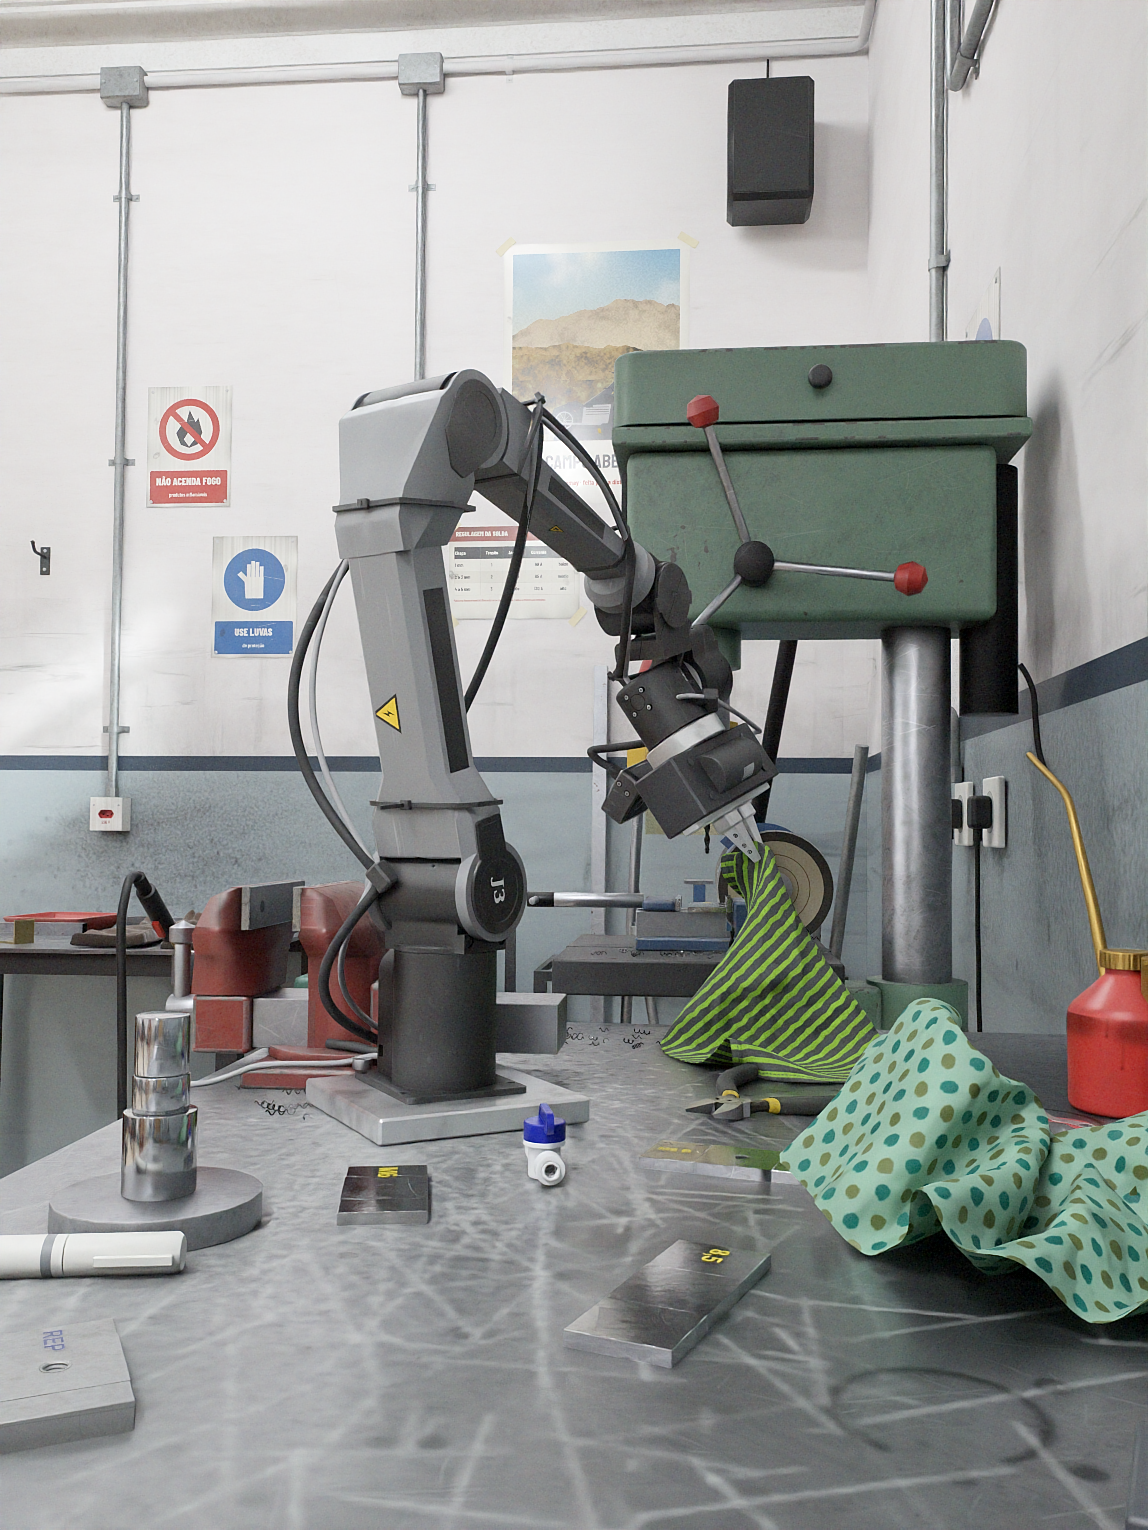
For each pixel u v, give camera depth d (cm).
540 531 92.2
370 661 78.5
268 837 297.9
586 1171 67.7
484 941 79.7
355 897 95.1
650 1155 68.7
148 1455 37.1
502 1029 91.2
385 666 77.9
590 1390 41.5
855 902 284.3
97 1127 298.9
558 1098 78.3
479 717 294.2
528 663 293.7
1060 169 133.0
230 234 304.8
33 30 308.9
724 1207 61.5
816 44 290.4
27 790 304.0
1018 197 150.6
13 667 305.6
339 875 295.9
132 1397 38.8
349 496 77.7
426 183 299.1
